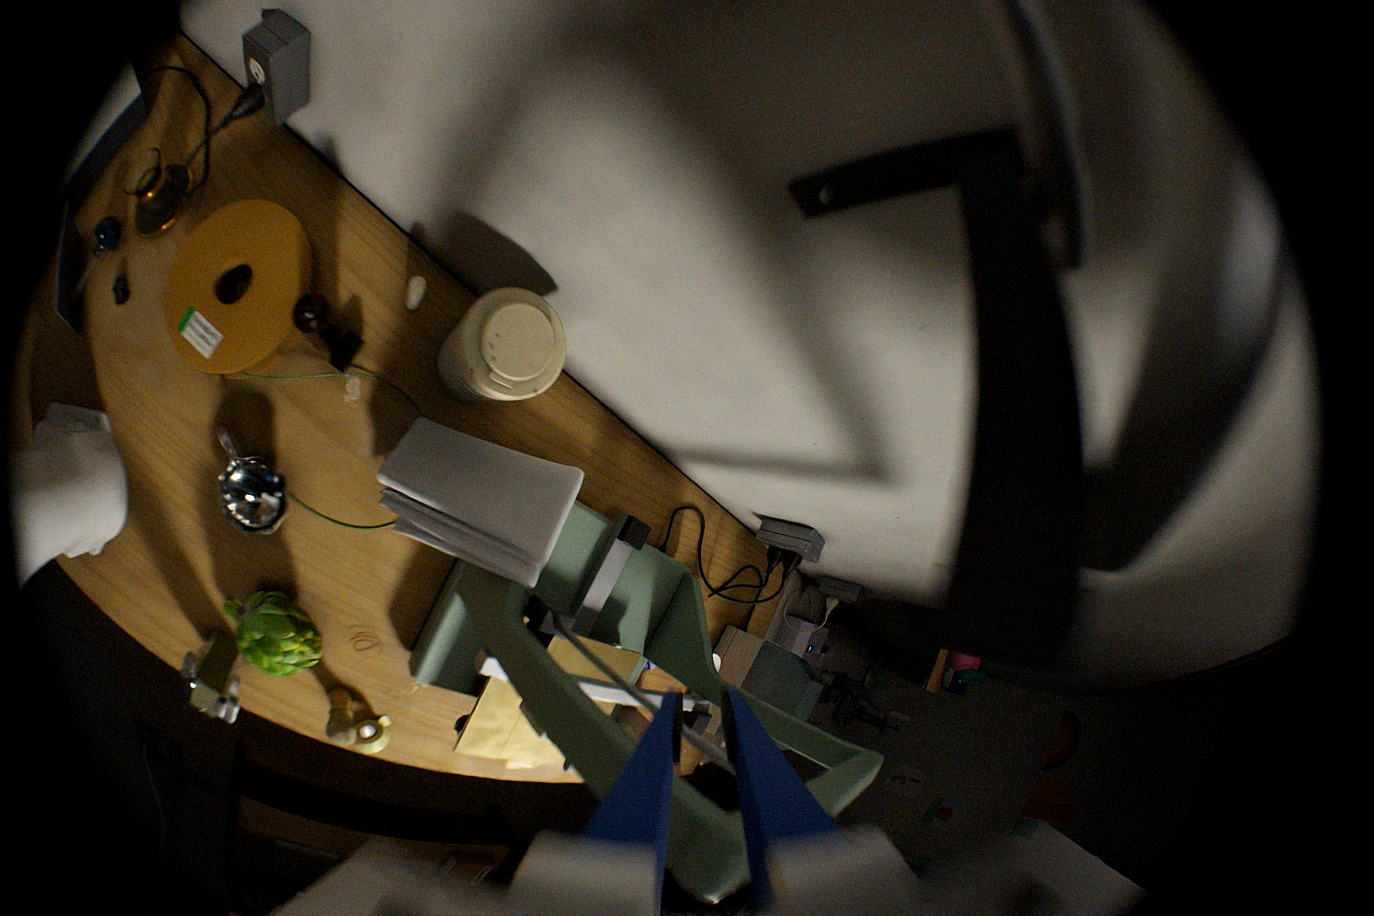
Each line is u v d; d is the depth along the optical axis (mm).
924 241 164
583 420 599
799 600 1140
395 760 384
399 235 384
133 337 139
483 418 493
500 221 313
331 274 334
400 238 386
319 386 343
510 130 209
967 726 1638
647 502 696
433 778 1127
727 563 867
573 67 152
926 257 171
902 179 137
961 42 65
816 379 322
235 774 420
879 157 134
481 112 197
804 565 1013
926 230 158
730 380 392
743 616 934
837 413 349
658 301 331
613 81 156
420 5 107
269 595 275
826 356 290
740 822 130
